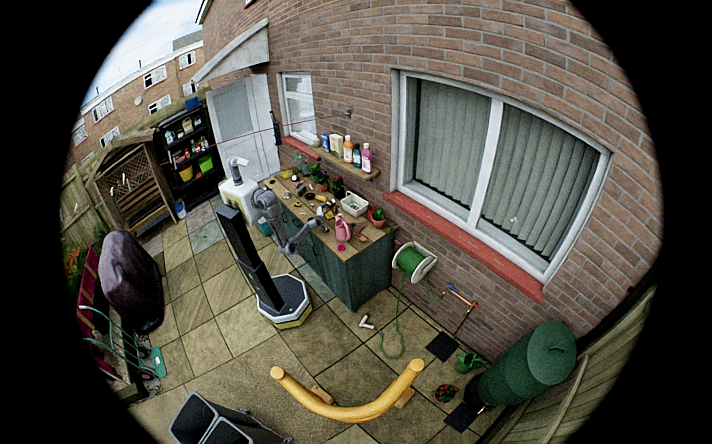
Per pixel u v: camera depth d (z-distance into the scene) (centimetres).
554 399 82.8
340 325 235.2
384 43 127.1
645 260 47.5
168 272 278.5
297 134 306.6
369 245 195.5
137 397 112.9
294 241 176.8
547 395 96.9
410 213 184.9
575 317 97.3
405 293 255.3
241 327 227.8
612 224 65.6
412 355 206.1
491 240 150.6
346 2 123.1
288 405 165.6
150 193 355.4
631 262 56.6
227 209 151.5
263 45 231.0
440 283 201.0
